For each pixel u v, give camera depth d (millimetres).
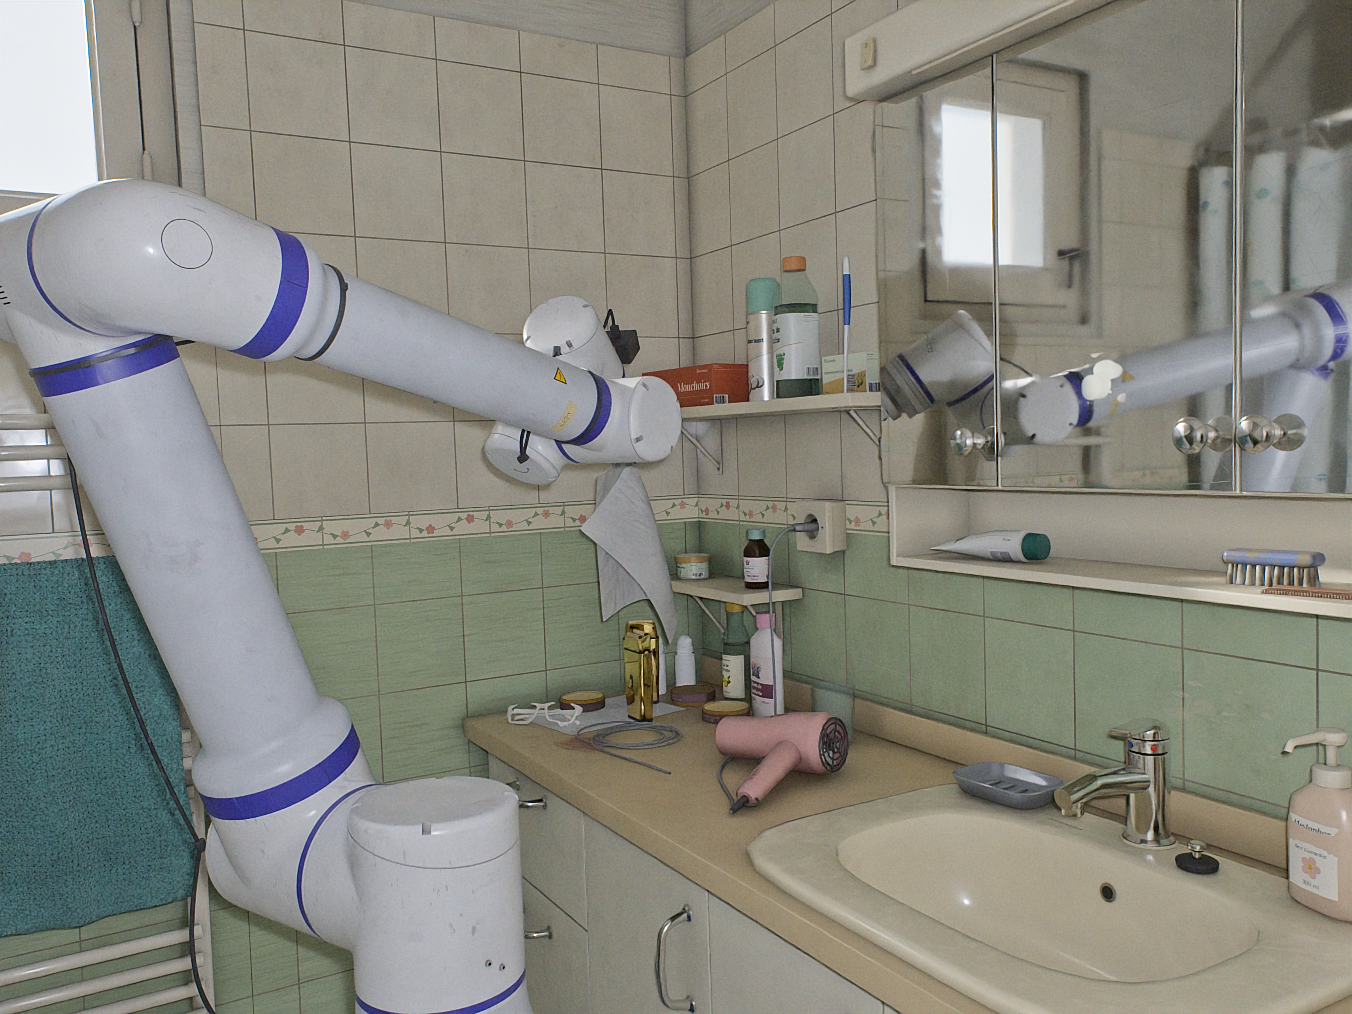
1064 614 1392
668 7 2078
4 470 1568
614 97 2020
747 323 1799
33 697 1498
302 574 1776
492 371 1113
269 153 1728
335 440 1794
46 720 1509
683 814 1376
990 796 1334
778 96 1842
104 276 834
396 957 979
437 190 1862
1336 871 992
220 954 1737
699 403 1871
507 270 1930
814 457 1816
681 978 1364
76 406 945
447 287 1877
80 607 1540
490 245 1912
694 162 2081
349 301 977
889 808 1331
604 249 2021
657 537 1676
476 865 989
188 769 1628
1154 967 1120
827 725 1548
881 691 1707
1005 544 1335
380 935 984
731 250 1991
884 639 1693
